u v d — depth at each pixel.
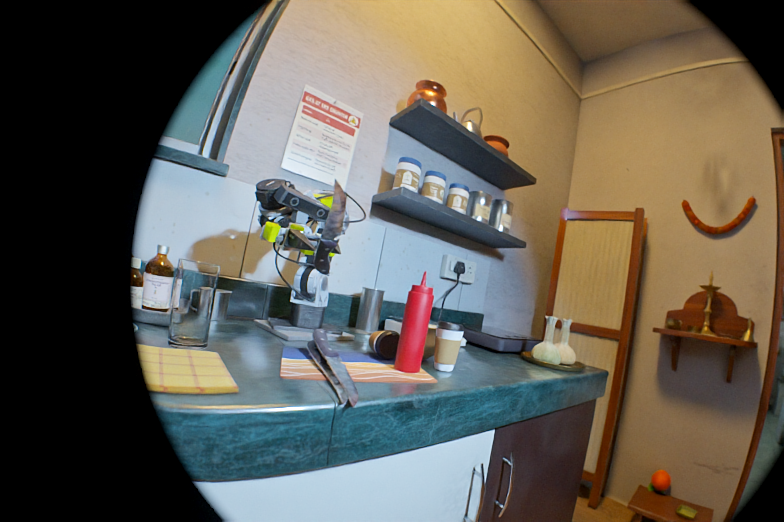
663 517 1.179
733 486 1.192
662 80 1.763
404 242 1.225
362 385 0.485
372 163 1.105
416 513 0.527
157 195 0.655
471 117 1.434
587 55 2.126
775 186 1.280
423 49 1.210
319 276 0.792
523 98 1.704
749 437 1.203
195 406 0.282
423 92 1.055
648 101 1.816
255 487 0.337
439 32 1.258
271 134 0.858
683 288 1.542
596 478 1.485
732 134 1.449
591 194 2.016
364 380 0.505
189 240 0.731
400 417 0.472
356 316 1.085
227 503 0.308
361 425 0.425
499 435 0.685
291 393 0.389
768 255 1.280
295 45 0.865
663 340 1.570
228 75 0.865
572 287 1.714
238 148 0.798
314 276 0.775
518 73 1.659
